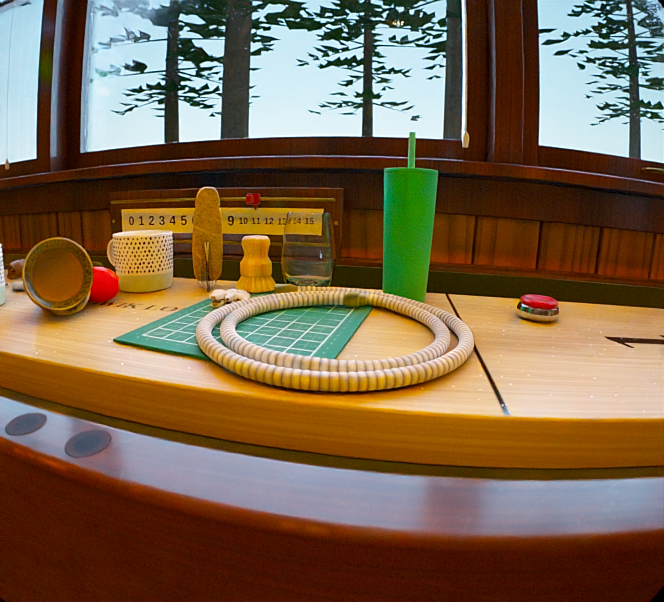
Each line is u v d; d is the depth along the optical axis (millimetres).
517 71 694
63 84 918
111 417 326
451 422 267
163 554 149
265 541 135
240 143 901
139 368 325
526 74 732
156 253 581
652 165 718
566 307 556
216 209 579
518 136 727
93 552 161
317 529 132
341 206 730
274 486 152
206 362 345
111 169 837
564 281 679
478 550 121
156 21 7870
